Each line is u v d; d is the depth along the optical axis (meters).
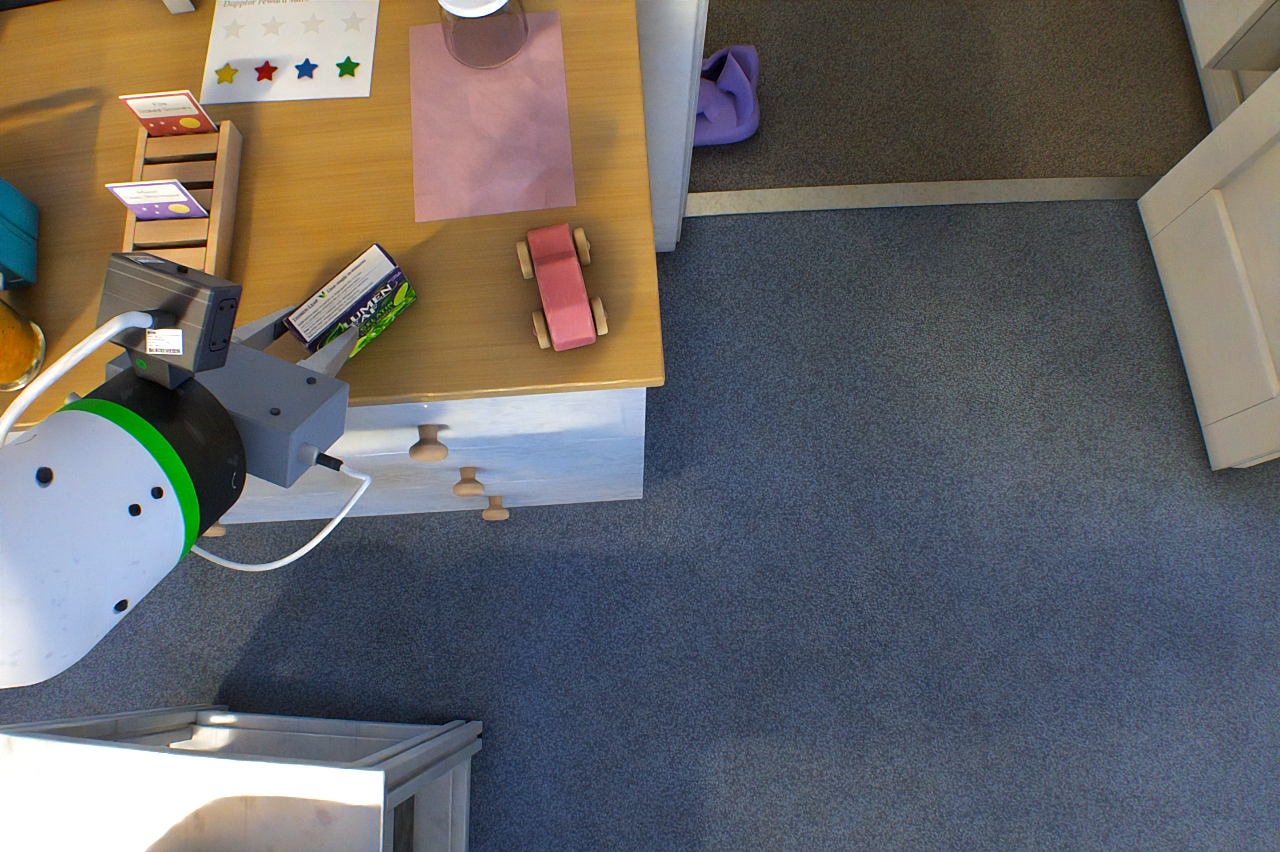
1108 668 1.498
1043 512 1.546
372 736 1.339
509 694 1.491
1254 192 1.334
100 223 0.808
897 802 1.461
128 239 0.773
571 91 0.830
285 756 1.322
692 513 1.545
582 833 1.452
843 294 1.614
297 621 1.510
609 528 1.540
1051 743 1.477
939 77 1.692
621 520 1.543
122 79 0.835
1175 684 1.493
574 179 0.814
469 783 1.353
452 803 1.323
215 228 0.774
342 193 0.812
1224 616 1.513
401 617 1.513
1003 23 1.715
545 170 0.815
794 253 1.627
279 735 1.328
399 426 0.903
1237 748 1.472
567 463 1.141
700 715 1.486
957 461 1.561
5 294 0.796
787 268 1.622
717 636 1.509
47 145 0.823
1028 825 1.452
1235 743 1.473
